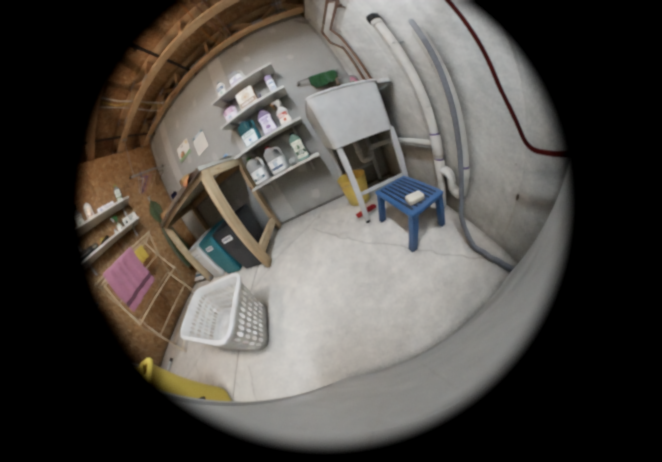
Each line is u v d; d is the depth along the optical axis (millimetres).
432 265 450
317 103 596
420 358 124
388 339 284
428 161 701
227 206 789
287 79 916
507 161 143
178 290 771
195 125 908
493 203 266
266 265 951
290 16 437
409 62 300
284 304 617
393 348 241
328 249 892
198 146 1020
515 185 128
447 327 189
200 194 1226
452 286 307
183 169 1083
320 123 671
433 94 357
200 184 890
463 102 229
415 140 663
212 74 668
